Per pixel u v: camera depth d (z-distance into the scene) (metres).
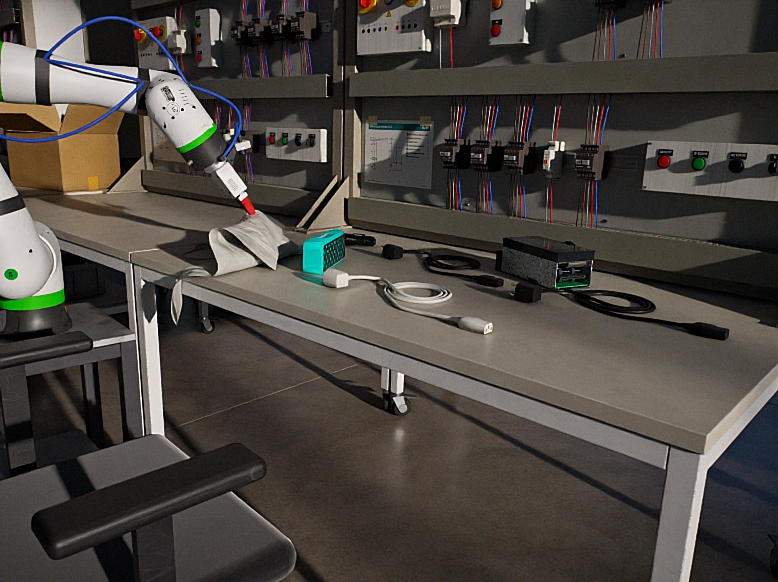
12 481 1.052
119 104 1.363
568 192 1.551
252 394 2.587
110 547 0.897
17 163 2.938
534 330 1.041
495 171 1.681
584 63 1.416
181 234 1.832
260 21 2.138
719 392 0.810
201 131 1.377
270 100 2.262
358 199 1.965
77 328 1.507
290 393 2.608
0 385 1.081
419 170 1.853
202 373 2.788
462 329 1.035
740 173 1.248
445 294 1.225
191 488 0.688
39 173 2.865
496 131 1.659
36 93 1.348
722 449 0.773
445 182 1.797
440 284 1.332
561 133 1.538
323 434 2.269
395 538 1.705
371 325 1.041
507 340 0.987
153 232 1.851
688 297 1.286
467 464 2.095
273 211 2.304
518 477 2.025
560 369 0.872
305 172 2.196
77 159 2.839
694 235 1.370
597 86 1.405
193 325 3.444
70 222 1.985
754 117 1.258
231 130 2.376
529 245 1.364
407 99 1.842
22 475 1.070
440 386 0.948
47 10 3.231
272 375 2.790
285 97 2.120
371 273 1.413
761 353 0.962
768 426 2.439
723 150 1.262
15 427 1.111
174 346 3.113
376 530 1.737
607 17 1.420
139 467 1.106
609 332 1.042
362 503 1.860
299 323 1.154
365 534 1.718
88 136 2.867
